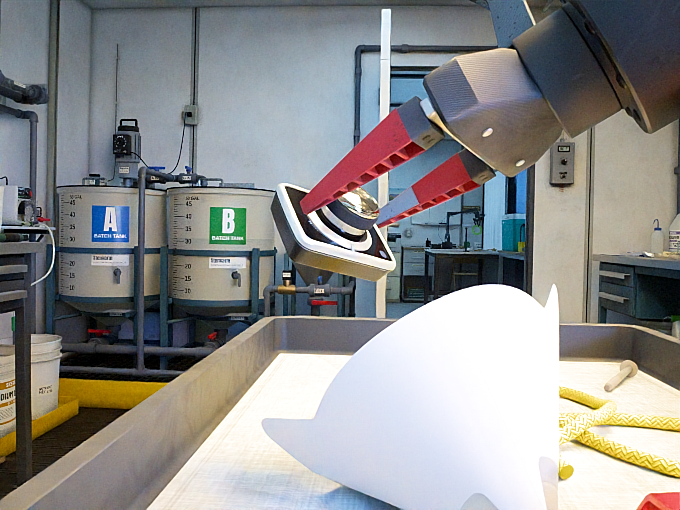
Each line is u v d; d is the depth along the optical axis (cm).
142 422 32.3
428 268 854.4
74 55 375.5
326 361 69.3
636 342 69.5
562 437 40.5
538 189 381.3
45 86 296.3
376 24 385.1
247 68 391.0
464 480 26.7
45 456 245.0
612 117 377.3
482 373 26.9
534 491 26.3
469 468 26.4
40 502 22.3
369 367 27.4
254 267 322.8
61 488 23.9
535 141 33.8
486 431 26.3
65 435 271.5
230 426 45.0
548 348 31.8
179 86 394.1
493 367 27.2
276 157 391.2
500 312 28.6
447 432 26.6
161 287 326.3
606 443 40.0
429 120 30.0
